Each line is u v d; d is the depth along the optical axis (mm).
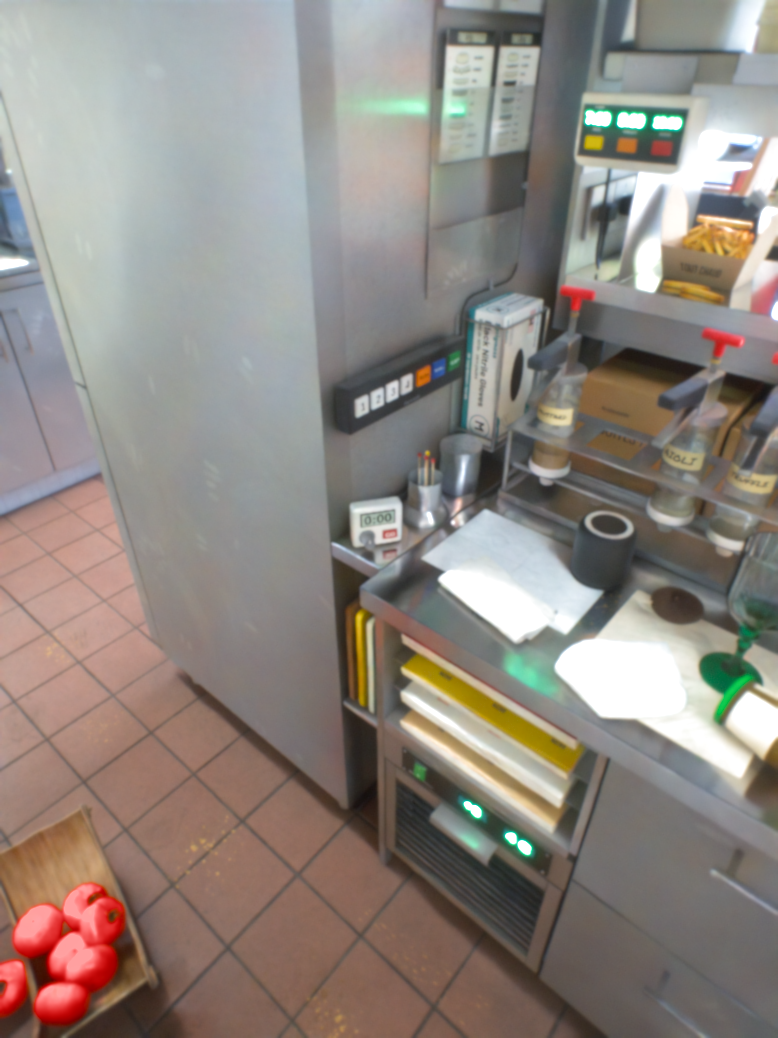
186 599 1589
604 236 1131
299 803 1664
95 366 1339
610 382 1208
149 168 932
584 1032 1277
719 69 861
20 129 1116
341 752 1396
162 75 830
